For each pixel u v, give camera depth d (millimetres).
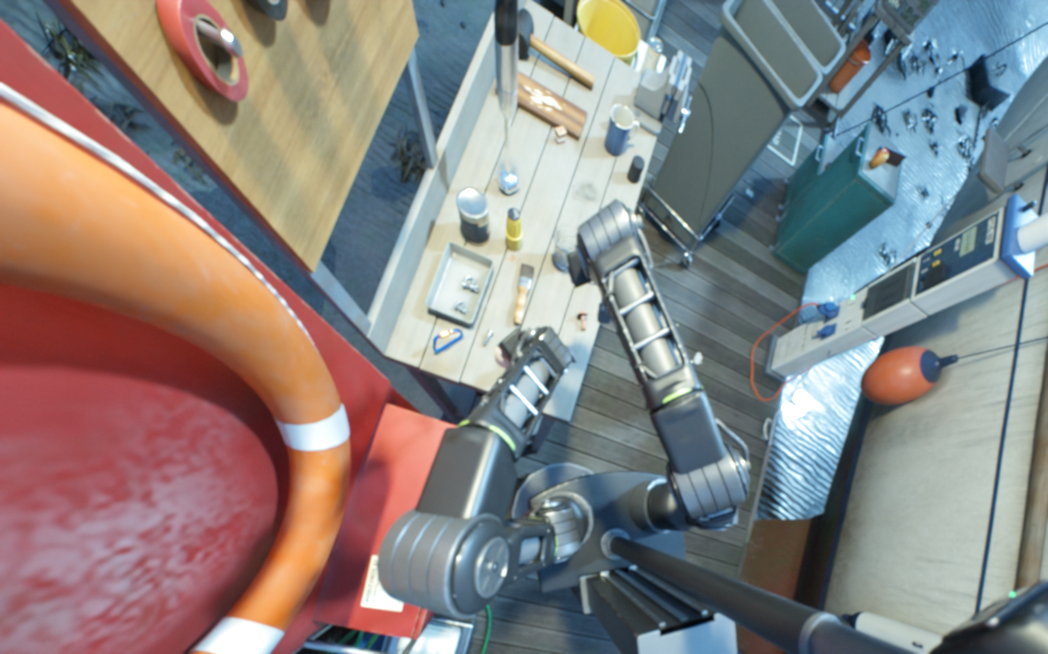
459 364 784
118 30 203
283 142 341
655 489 714
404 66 476
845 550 1769
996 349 1221
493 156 802
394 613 753
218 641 373
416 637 768
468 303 785
